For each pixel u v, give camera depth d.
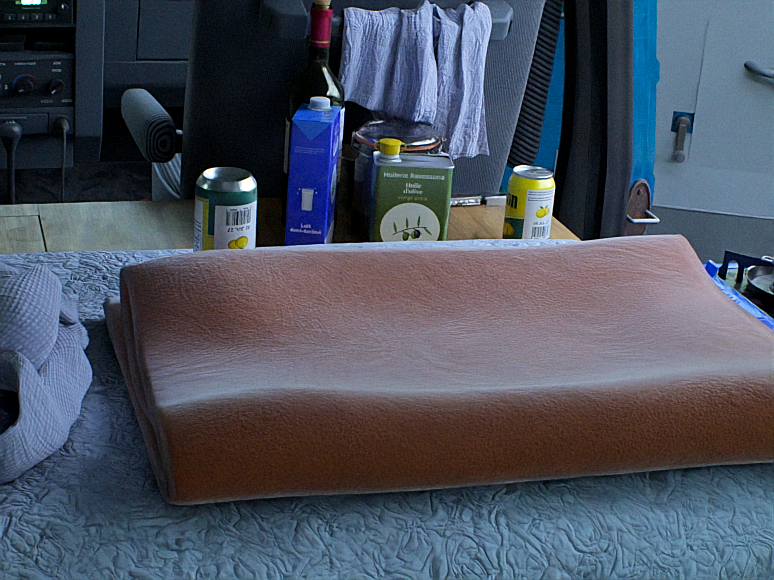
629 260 1.541
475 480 1.186
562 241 1.796
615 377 1.318
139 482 1.172
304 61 2.148
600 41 2.237
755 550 1.242
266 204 2.210
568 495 1.225
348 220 2.170
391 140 1.971
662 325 1.440
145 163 3.561
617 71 2.251
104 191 3.483
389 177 1.957
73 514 1.121
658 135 3.401
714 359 1.356
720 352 1.374
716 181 3.434
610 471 1.225
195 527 1.132
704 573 1.223
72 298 1.423
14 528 1.098
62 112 2.979
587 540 1.198
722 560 1.230
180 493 1.117
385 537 1.160
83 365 1.279
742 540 1.240
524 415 1.204
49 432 1.169
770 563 1.246
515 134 2.409
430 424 1.179
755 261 2.263
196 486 1.119
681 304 1.479
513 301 1.476
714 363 1.342
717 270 2.304
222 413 1.144
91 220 2.088
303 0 2.084
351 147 2.141
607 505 1.225
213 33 2.100
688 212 3.396
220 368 1.303
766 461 1.271
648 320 1.452
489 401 1.206
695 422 1.242
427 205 1.977
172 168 2.549
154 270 1.412
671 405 1.243
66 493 1.146
